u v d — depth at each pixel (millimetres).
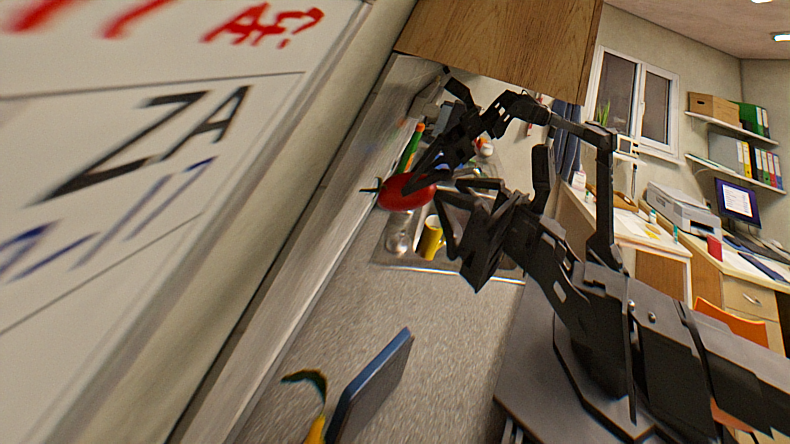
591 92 2502
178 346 177
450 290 629
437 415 438
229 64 99
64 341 97
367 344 492
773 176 2568
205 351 214
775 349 1666
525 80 367
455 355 514
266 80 120
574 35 415
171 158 96
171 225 111
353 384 403
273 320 316
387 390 436
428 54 334
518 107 470
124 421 165
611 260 581
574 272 286
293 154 195
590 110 2444
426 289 614
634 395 230
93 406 118
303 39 132
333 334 494
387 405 433
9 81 59
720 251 1759
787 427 213
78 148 73
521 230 303
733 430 1501
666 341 225
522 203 317
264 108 128
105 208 86
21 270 77
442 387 468
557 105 2270
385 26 267
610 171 631
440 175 374
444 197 323
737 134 2941
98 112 72
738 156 2503
